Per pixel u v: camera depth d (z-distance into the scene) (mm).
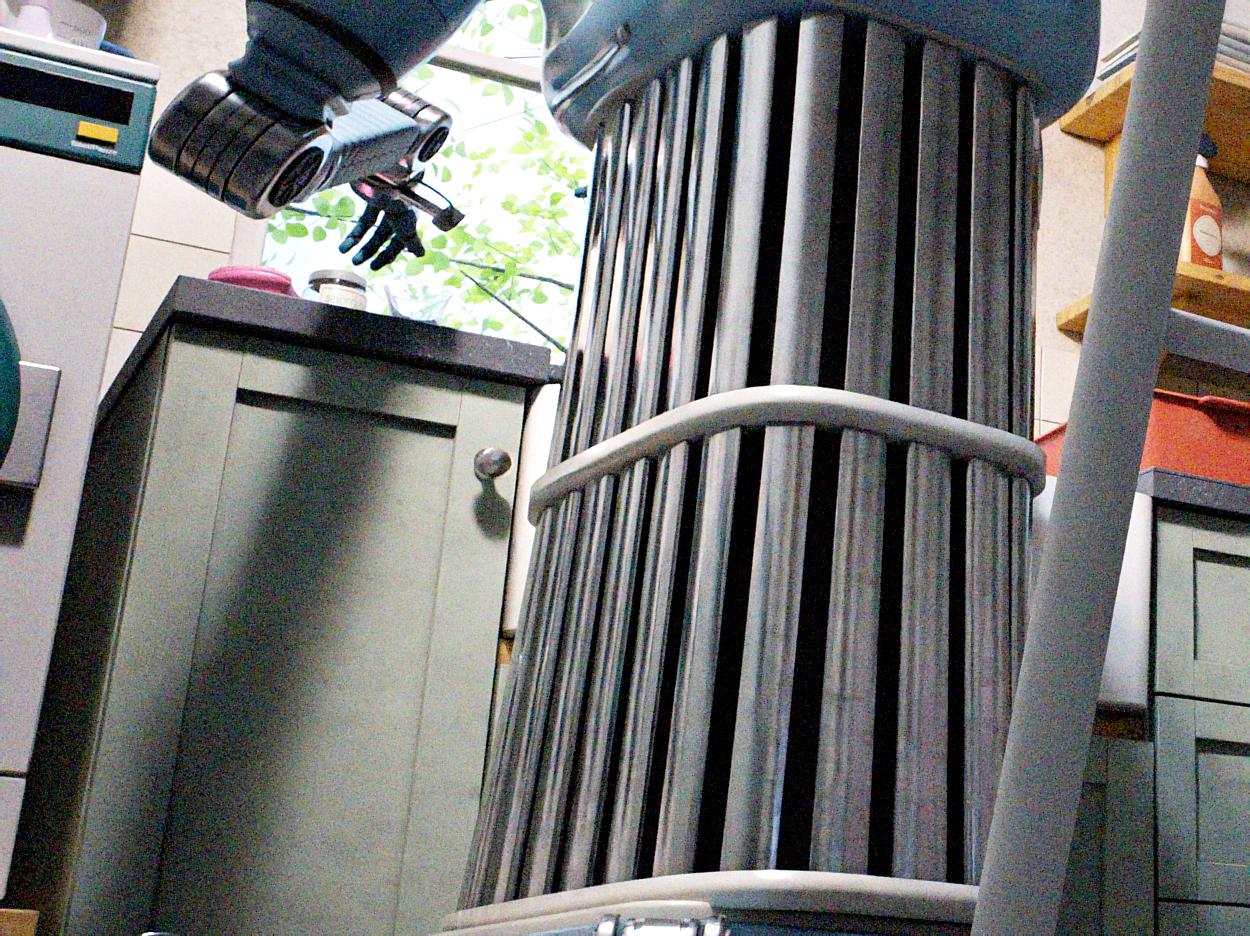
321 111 1477
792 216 1314
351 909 1689
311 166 1502
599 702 1297
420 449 1833
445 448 1846
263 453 1760
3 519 1678
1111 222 414
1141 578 2168
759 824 1179
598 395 1420
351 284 2550
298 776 1698
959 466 1333
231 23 2506
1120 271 410
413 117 1778
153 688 1652
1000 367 1366
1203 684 2198
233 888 1647
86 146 1797
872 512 1264
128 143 1817
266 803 1679
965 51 1424
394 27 1461
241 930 1641
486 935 1280
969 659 1282
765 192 1336
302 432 1783
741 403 1266
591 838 1263
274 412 1776
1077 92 1496
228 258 2413
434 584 1804
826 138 1337
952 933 1255
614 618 1309
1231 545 2274
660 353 1355
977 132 1412
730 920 1163
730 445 1270
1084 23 1480
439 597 1795
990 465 1336
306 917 1669
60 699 1869
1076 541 403
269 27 1445
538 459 1869
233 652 1700
